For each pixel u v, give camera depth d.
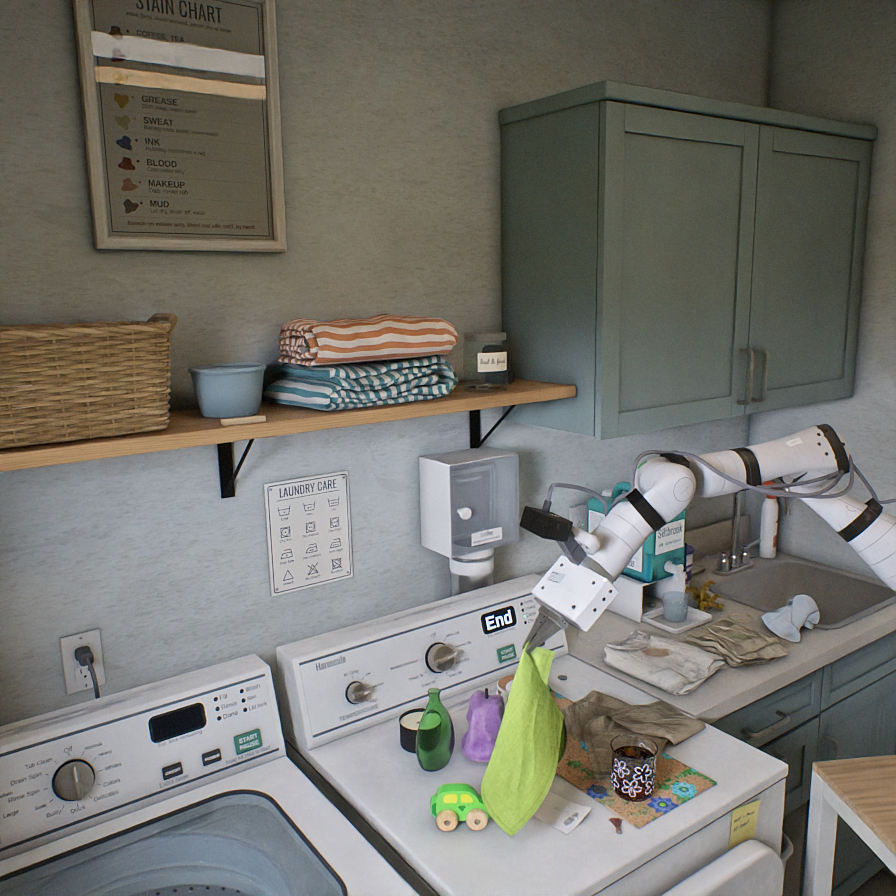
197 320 1.592
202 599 1.684
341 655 1.642
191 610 1.673
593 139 1.706
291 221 1.673
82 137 1.428
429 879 1.251
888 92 2.214
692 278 1.914
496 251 1.987
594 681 1.828
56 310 1.445
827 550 2.532
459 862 1.265
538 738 1.239
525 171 1.886
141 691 1.472
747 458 1.316
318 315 1.739
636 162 1.752
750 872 1.394
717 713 1.725
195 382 1.467
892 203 2.243
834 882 2.224
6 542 1.454
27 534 1.472
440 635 1.774
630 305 1.807
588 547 1.196
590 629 2.101
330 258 1.736
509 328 2.005
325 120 1.683
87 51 1.393
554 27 1.987
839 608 2.450
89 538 1.536
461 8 1.829
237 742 1.498
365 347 1.521
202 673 1.536
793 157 2.070
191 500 1.639
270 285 1.667
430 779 1.479
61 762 1.343
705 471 1.289
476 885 1.216
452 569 1.973
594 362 1.788
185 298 1.572
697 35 2.279
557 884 1.215
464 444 2.019
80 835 1.300
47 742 1.337
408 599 1.990
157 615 1.634
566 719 1.663
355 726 1.634
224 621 1.719
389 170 1.786
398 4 1.739
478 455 1.938
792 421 2.571
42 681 1.525
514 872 1.241
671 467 1.250
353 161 1.733
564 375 1.869
